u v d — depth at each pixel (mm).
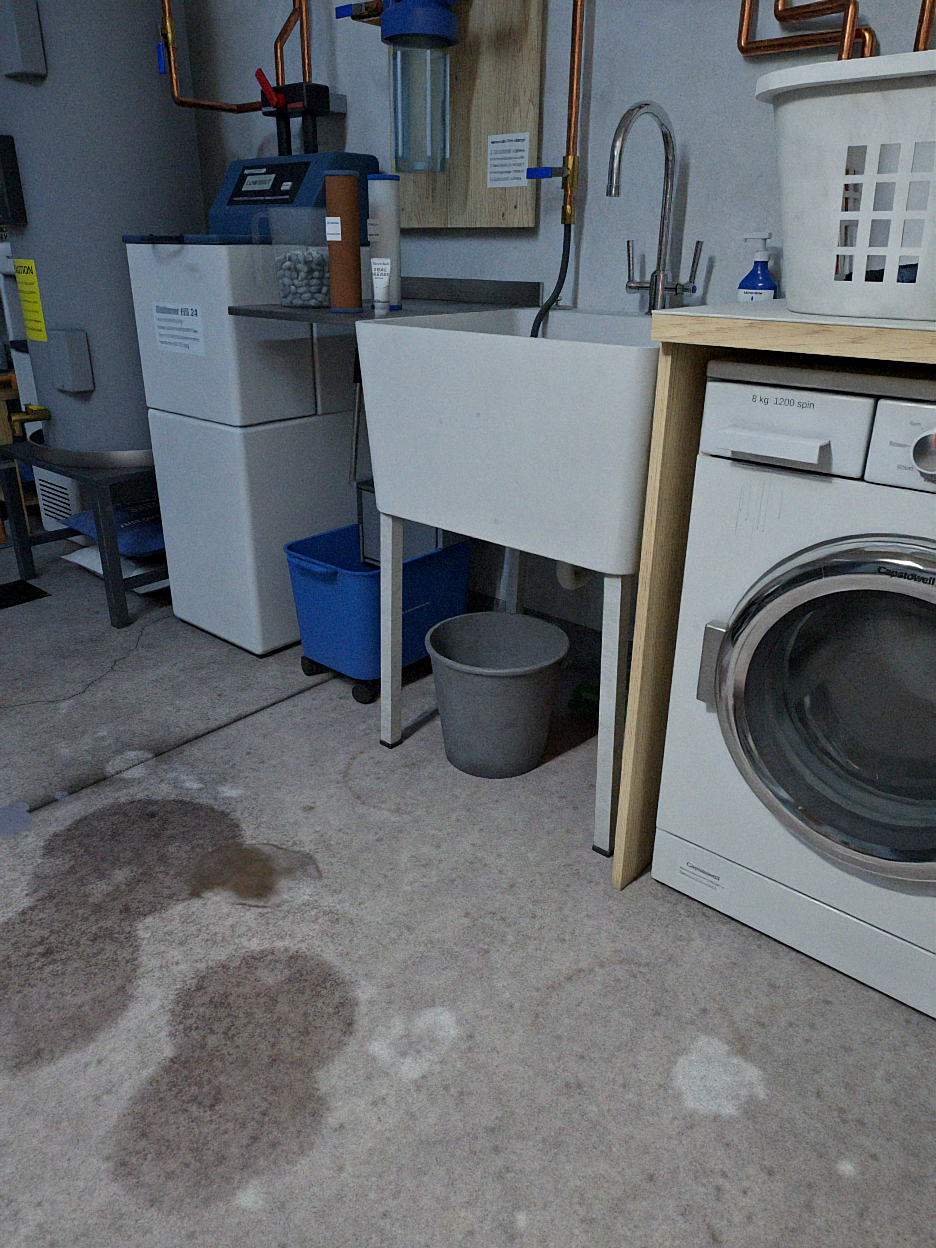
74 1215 973
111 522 2341
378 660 2014
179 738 1907
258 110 2220
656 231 1753
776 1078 1140
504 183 1903
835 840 1178
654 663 1337
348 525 2215
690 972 1305
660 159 1706
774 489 1142
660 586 1284
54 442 2465
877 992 1273
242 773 1784
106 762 1817
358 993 1263
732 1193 1001
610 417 1257
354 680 2167
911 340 923
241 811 1665
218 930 1377
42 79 2076
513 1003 1249
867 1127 1078
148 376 2205
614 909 1428
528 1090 1121
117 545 2371
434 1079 1135
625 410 1239
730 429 1130
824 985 1284
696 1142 1058
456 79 1908
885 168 1294
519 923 1396
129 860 1530
